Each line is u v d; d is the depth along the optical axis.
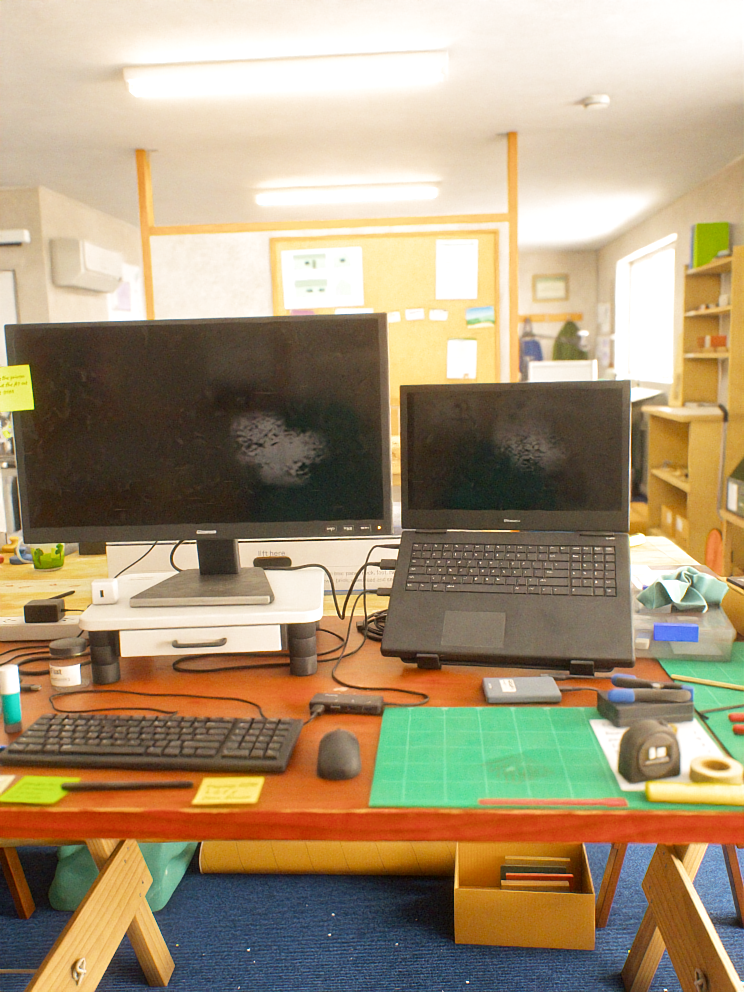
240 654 1.616
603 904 2.008
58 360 1.549
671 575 1.653
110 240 6.922
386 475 1.568
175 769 1.170
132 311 7.395
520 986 1.840
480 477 1.654
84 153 4.829
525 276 10.188
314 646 1.505
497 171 5.627
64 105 3.931
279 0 2.854
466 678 1.469
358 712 1.332
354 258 4.763
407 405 1.671
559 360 10.203
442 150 5.007
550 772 1.125
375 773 1.136
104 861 1.833
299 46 3.278
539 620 1.507
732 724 1.252
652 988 1.823
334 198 5.956
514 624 1.509
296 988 1.853
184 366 1.545
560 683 1.434
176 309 4.880
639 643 1.565
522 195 6.509
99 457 1.574
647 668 1.490
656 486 6.016
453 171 5.588
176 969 1.922
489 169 5.559
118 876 1.805
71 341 1.543
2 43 3.160
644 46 3.388
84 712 1.372
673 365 7.026
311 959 1.941
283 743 1.196
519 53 3.426
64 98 3.829
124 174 5.391
